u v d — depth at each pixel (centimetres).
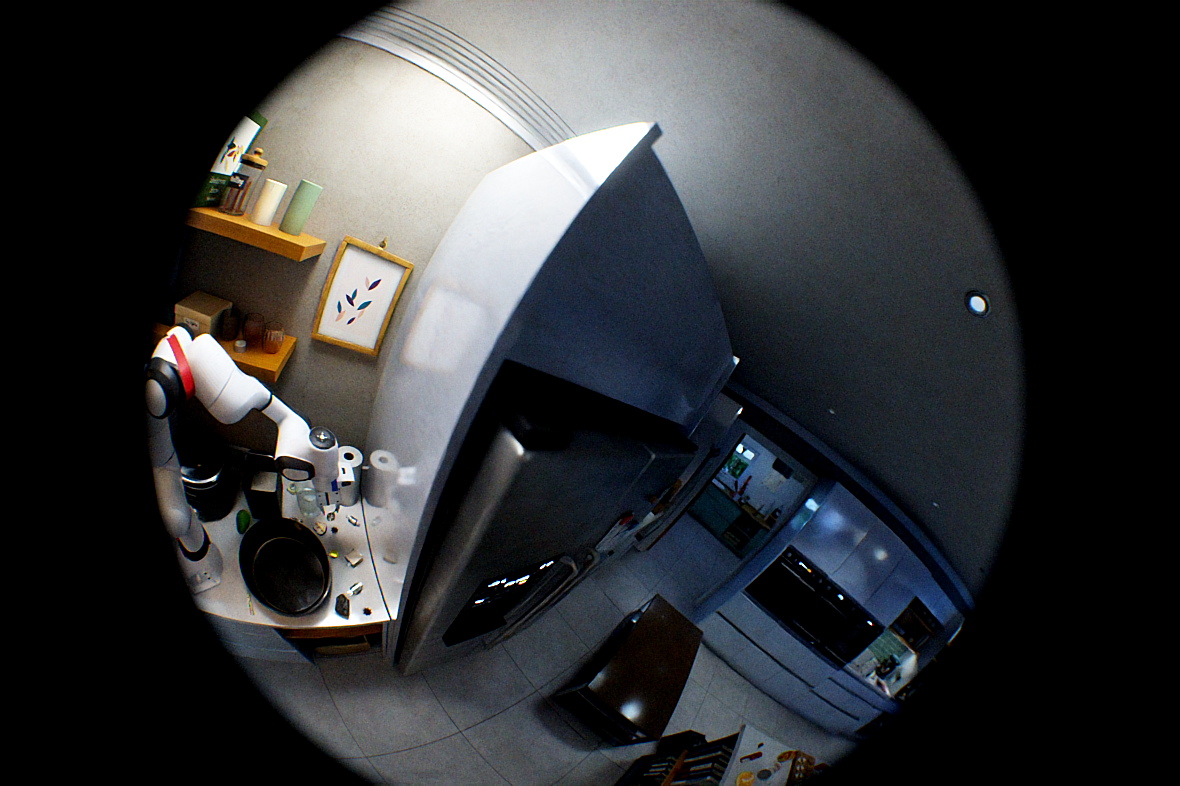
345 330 54.8
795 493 425.1
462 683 77.3
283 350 36.5
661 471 71.9
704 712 96.8
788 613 142.9
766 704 98.4
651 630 141.1
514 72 30.0
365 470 71.6
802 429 219.5
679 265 43.5
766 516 441.8
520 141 55.1
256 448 40.5
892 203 15.1
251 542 22.9
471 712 61.4
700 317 60.2
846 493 145.0
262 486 36.3
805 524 162.2
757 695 113.1
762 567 178.5
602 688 84.8
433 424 32.9
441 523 36.2
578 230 24.7
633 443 56.8
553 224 25.3
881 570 97.9
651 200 30.9
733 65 13.3
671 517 292.3
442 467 30.4
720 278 97.0
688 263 44.9
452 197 55.9
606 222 29.2
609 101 35.8
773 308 87.4
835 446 176.0
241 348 22.5
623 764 47.4
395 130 31.4
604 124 45.3
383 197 42.8
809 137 18.6
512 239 30.3
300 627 20.6
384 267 54.2
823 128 14.6
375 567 56.3
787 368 129.5
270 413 29.7
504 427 30.5
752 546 408.8
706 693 118.7
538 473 30.5
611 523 70.4
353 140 25.3
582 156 26.3
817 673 90.0
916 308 26.1
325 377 56.3
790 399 175.3
